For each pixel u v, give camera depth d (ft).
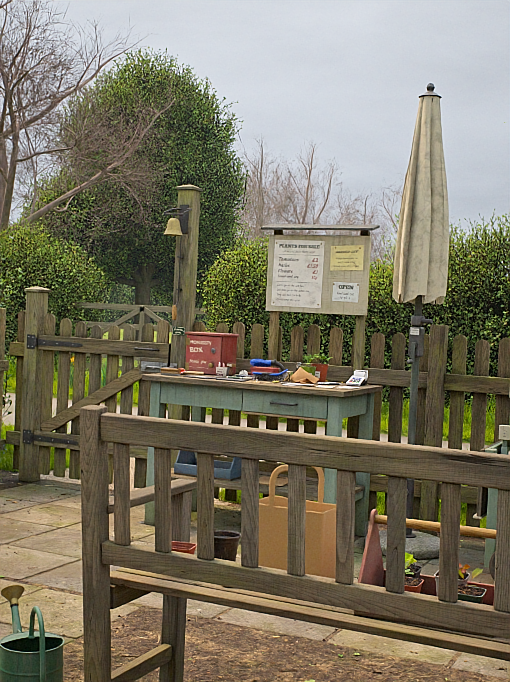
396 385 17.385
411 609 7.121
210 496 7.778
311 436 7.330
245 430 7.555
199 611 12.440
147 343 19.442
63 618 11.889
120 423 8.044
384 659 11.058
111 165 68.954
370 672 10.627
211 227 89.977
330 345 18.053
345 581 7.349
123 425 8.033
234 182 87.396
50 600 12.586
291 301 18.045
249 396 16.364
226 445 7.636
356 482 17.184
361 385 17.103
